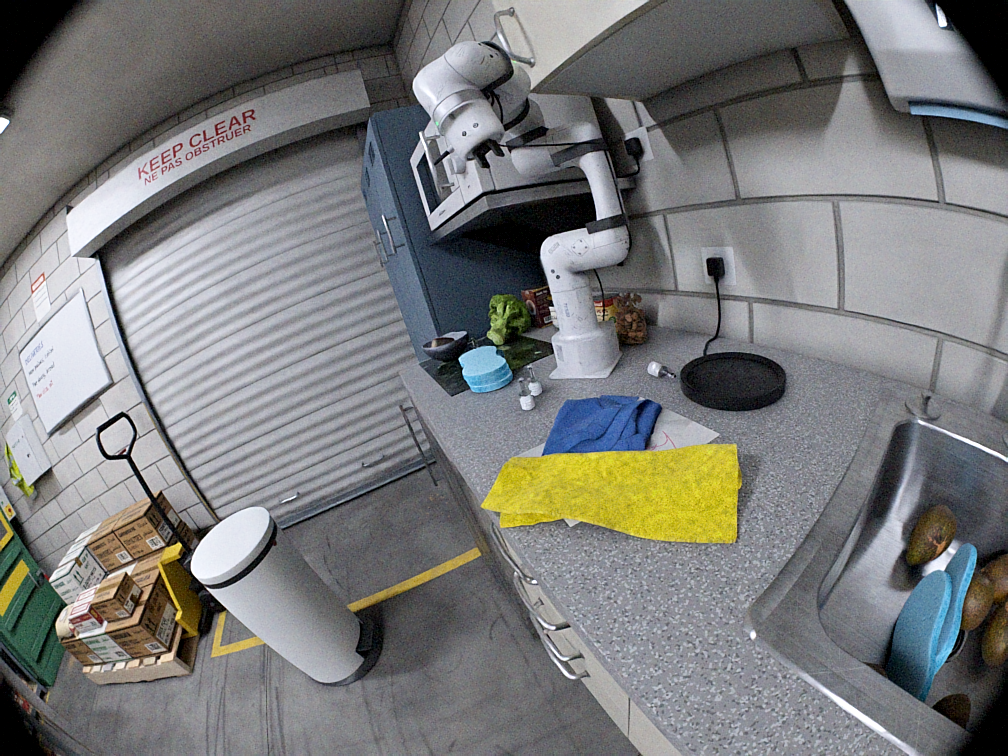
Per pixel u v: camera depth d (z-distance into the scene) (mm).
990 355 143
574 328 659
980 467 138
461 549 1522
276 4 665
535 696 819
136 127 828
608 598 255
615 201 511
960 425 185
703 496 303
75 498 1184
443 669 971
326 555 1659
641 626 221
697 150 516
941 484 204
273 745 640
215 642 1095
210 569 686
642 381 596
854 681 95
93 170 792
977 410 174
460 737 721
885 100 147
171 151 947
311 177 1571
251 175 1407
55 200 644
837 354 438
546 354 862
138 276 1230
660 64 369
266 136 1182
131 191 898
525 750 652
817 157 317
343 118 1368
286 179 1506
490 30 765
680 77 417
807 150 326
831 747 65
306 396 1876
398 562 1524
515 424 583
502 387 748
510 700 823
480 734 724
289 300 1712
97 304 1118
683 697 157
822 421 340
